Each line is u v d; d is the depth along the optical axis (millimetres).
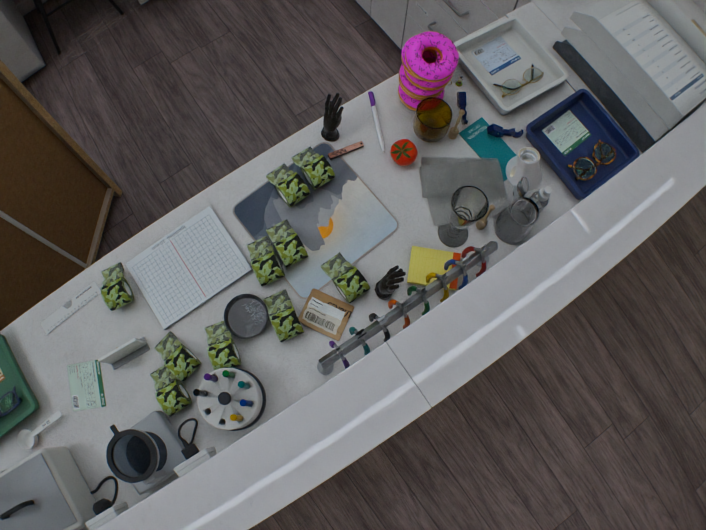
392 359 889
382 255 1153
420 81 1099
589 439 1908
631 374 1962
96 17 2389
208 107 2248
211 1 2389
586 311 2025
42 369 1101
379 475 1895
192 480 844
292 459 852
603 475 1873
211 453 945
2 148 1365
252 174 1200
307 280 1139
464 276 1038
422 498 1872
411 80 1110
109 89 2283
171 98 2262
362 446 856
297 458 853
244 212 1176
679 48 1132
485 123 1223
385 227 1164
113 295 1083
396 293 1134
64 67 2322
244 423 999
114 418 1076
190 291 1127
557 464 1889
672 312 2017
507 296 911
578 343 1996
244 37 2332
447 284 1038
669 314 2015
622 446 1897
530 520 1842
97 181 1975
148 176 2176
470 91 1245
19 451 1057
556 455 1898
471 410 1945
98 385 1092
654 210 946
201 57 2310
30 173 1529
